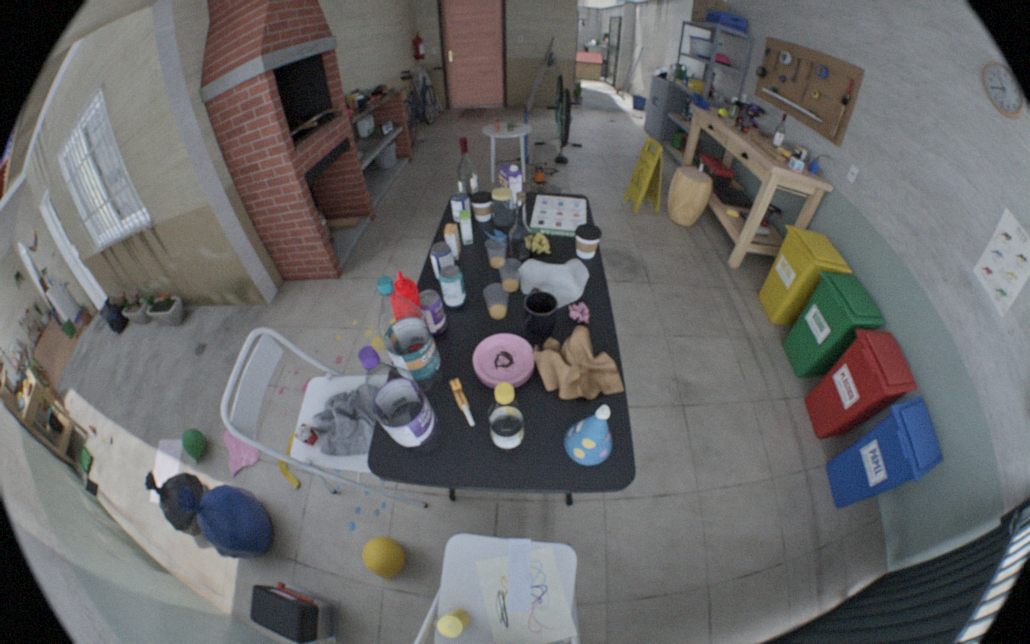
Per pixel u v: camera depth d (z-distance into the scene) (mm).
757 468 1333
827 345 1381
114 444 1115
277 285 2107
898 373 931
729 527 1169
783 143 2030
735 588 981
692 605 966
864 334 1106
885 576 675
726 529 1165
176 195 1214
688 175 2309
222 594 814
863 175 1261
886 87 791
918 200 854
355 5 2113
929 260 850
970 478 417
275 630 642
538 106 4981
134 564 511
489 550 804
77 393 1250
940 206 696
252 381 849
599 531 1214
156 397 1449
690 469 1365
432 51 4140
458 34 4011
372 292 2077
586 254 1112
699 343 1827
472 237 1163
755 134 2047
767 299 1965
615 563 1122
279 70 1478
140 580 437
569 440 707
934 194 719
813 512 1133
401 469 679
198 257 1623
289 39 1069
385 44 3027
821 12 979
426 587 1050
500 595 720
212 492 901
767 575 987
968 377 573
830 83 1257
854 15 703
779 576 969
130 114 668
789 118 1863
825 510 1124
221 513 850
